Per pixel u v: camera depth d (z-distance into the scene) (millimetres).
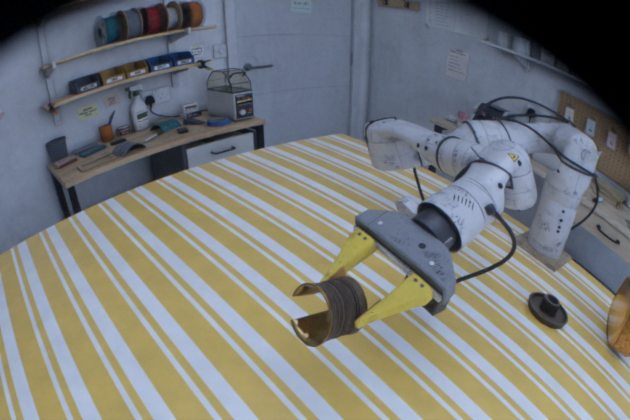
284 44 1605
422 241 425
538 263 738
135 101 1439
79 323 648
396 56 1747
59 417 542
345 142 1107
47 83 1144
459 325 618
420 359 579
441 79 1650
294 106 1998
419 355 583
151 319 641
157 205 872
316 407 537
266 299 655
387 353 586
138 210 865
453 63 1495
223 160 1020
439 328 614
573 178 557
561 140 519
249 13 1345
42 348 621
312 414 531
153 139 1450
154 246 764
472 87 1532
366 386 553
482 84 1465
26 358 611
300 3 1386
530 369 567
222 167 987
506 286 682
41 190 1559
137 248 765
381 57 1834
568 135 495
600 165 1199
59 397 561
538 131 548
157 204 875
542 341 602
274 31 1505
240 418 531
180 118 1643
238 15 1333
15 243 1661
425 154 545
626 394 536
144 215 847
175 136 1445
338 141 1111
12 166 1363
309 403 541
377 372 566
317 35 1626
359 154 1040
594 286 709
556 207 636
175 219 823
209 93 1519
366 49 1833
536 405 529
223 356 590
